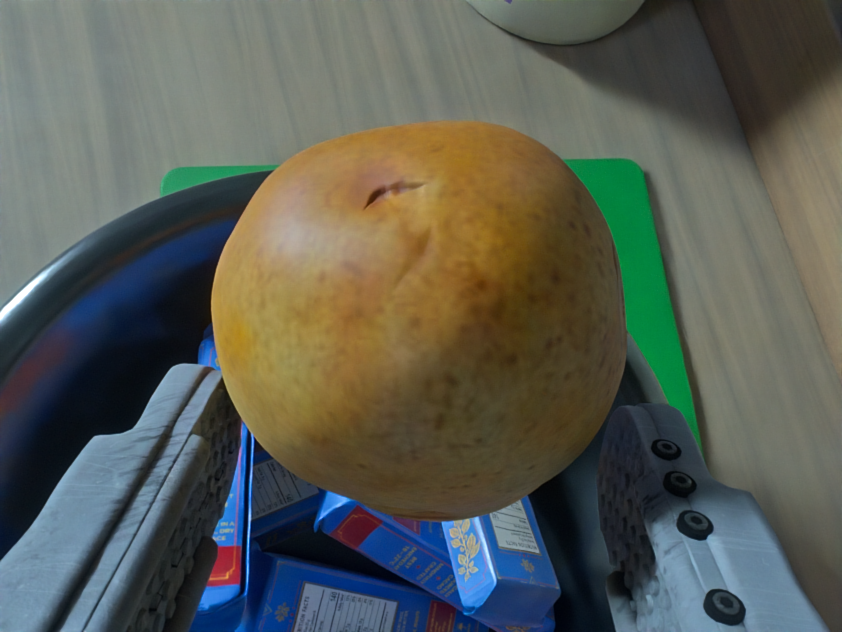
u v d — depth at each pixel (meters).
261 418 0.102
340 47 0.418
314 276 0.087
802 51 0.407
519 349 0.086
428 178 0.089
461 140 0.094
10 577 0.080
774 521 0.400
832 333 0.429
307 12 0.419
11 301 0.243
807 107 0.412
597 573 0.292
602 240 0.097
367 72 0.417
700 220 0.441
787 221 0.444
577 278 0.091
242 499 0.232
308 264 0.087
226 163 0.384
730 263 0.438
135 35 0.392
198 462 0.103
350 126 0.406
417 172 0.090
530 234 0.088
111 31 0.389
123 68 0.385
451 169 0.090
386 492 0.106
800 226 0.435
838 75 0.388
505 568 0.238
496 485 0.105
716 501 0.101
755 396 0.418
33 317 0.242
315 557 0.305
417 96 0.420
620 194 0.429
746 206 0.452
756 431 0.412
